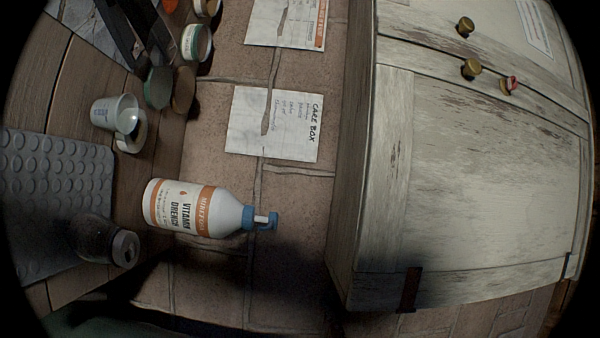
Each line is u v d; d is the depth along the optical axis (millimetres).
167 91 450
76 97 224
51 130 190
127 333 313
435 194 350
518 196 355
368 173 343
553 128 365
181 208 423
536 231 354
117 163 339
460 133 355
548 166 360
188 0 451
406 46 350
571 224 359
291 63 623
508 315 614
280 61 622
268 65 620
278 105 609
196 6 478
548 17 382
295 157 606
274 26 617
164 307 587
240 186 606
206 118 610
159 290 589
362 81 418
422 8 362
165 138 500
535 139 361
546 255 354
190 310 589
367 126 366
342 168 522
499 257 350
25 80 135
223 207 435
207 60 616
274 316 596
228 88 614
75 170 236
